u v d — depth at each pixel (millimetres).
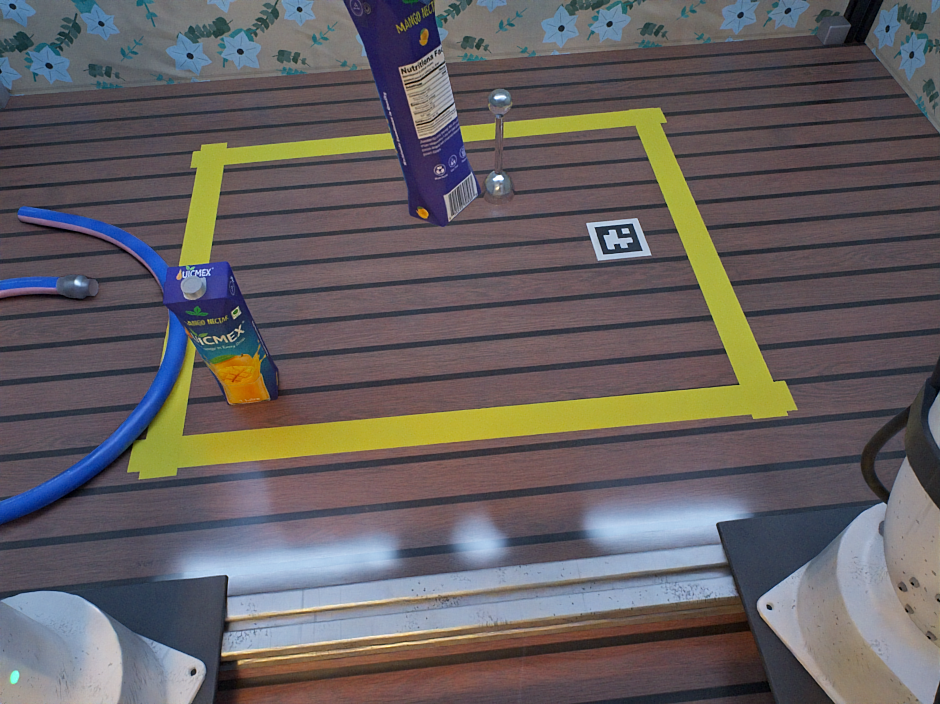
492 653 510
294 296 721
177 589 495
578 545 557
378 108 914
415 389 649
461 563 550
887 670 388
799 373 651
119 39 903
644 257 744
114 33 896
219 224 788
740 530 513
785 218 775
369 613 496
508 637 511
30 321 708
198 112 917
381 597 495
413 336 686
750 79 936
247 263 750
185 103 929
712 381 647
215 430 627
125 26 890
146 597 493
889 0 925
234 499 587
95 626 408
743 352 666
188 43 916
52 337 695
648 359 664
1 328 703
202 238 774
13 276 746
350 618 488
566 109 904
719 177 818
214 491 591
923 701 375
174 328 675
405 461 605
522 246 757
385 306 710
